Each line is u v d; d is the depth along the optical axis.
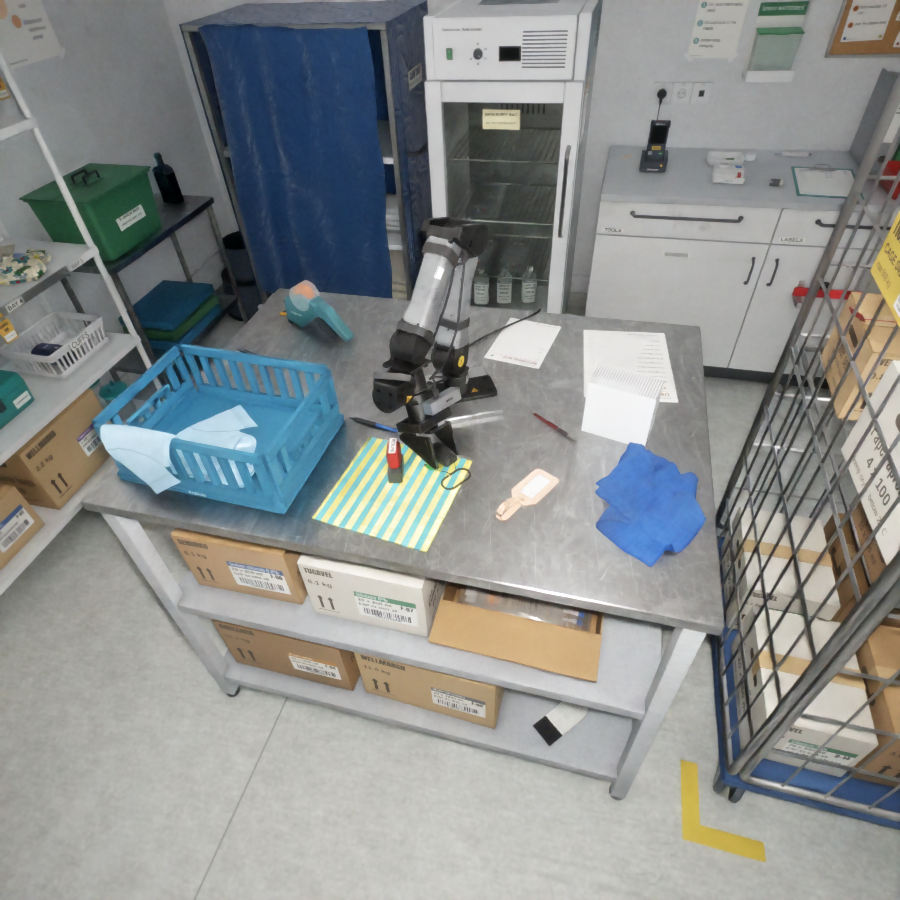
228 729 1.823
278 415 1.399
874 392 1.094
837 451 2.554
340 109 2.525
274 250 3.030
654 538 1.069
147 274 3.137
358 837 1.598
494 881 1.513
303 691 1.754
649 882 1.497
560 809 1.622
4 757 1.800
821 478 2.446
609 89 2.742
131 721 1.858
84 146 2.667
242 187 2.869
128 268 3.007
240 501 1.197
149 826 1.644
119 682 1.953
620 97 2.752
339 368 1.548
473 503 1.184
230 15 2.591
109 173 2.541
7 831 1.655
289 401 1.385
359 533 1.143
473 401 1.397
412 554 1.100
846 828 1.561
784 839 1.549
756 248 2.454
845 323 1.315
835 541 1.724
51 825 1.659
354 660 1.711
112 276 2.494
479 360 1.542
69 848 1.617
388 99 2.445
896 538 0.977
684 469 1.223
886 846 1.529
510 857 1.548
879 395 1.076
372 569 1.322
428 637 1.424
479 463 1.266
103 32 2.683
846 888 1.471
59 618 2.142
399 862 1.553
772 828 1.568
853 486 2.407
